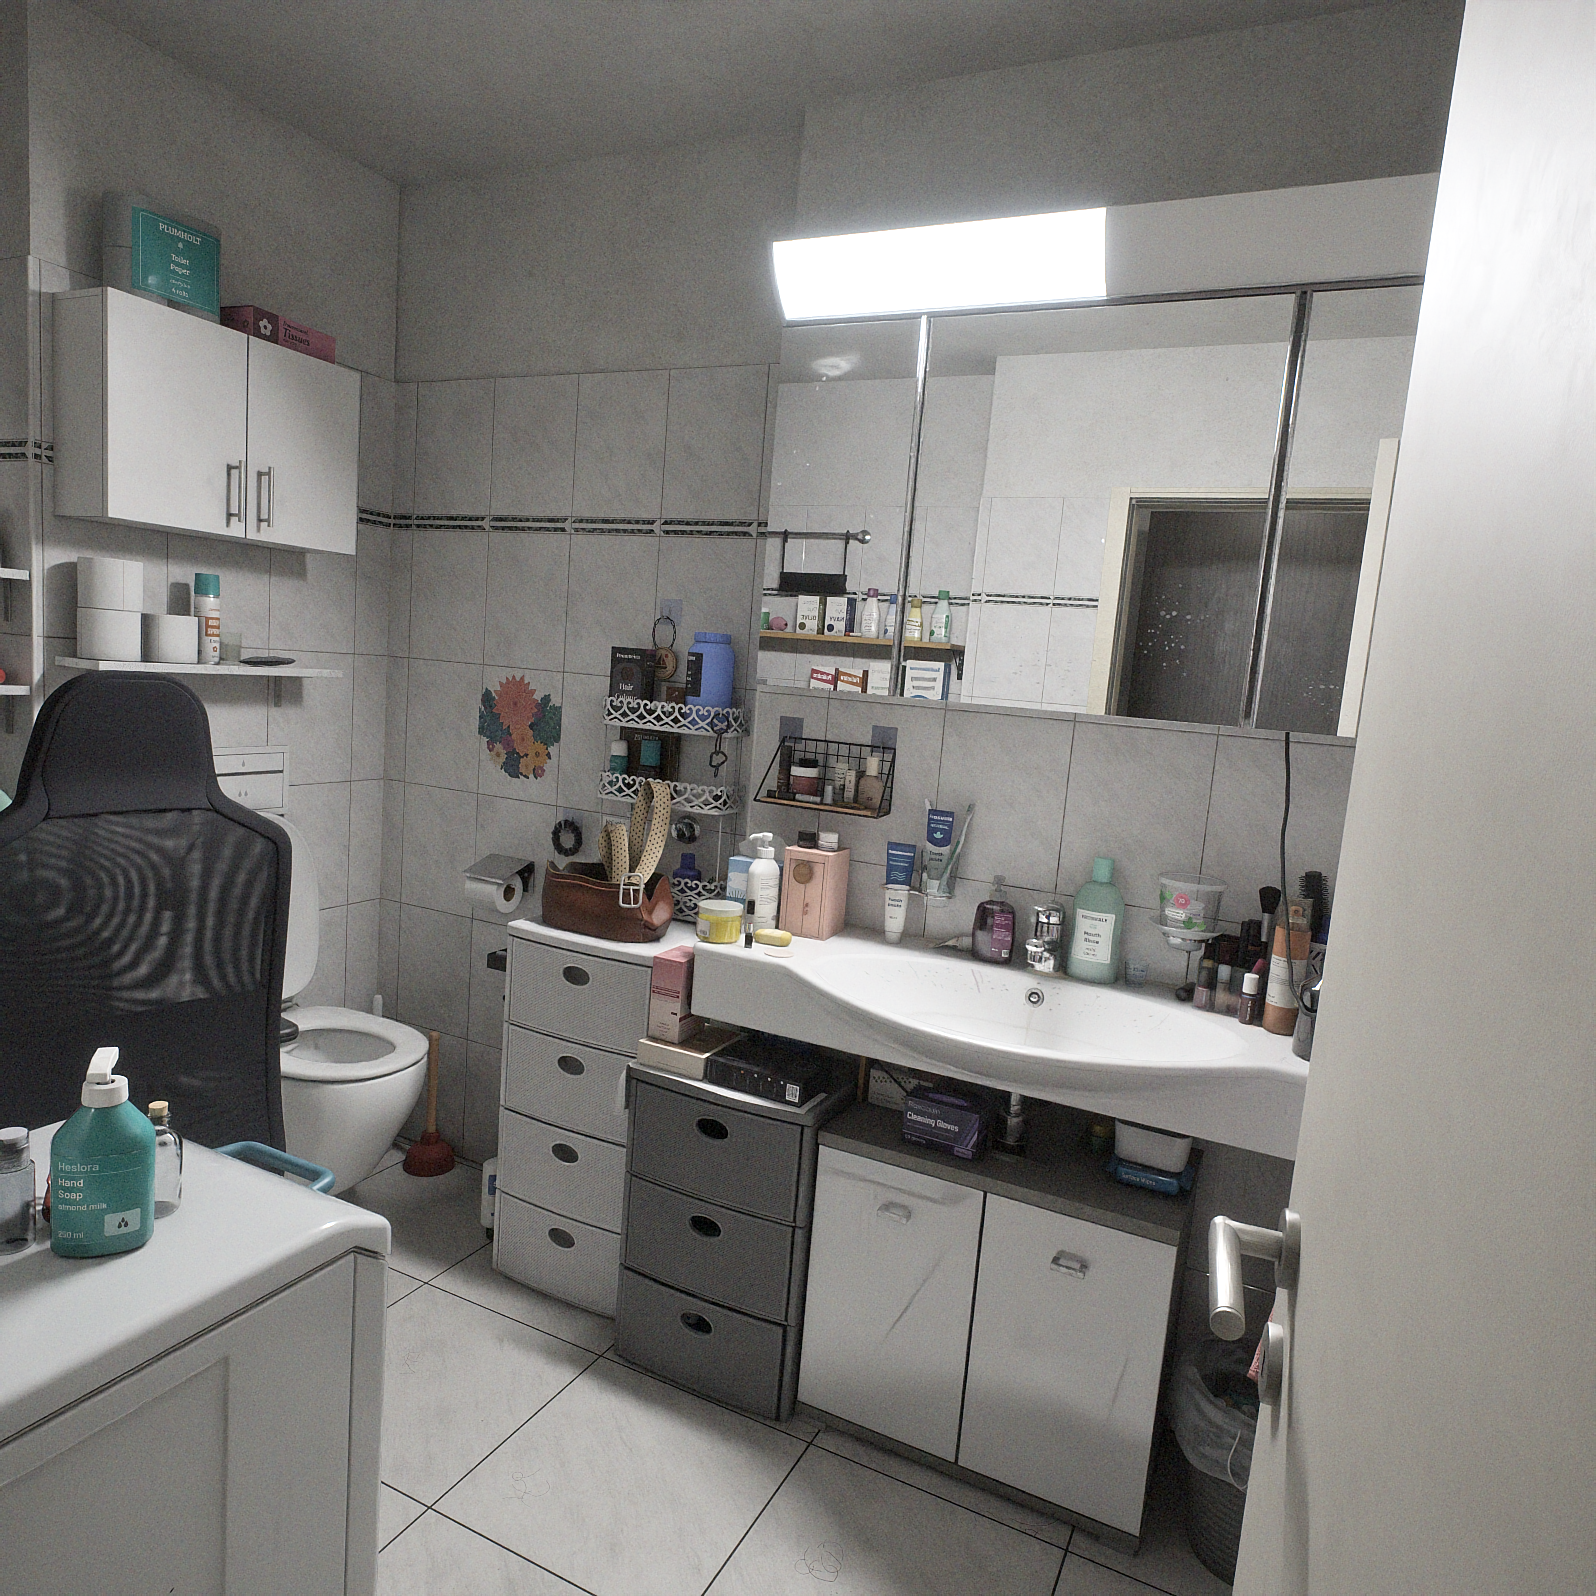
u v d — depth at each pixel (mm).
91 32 2082
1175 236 1702
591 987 2224
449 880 2883
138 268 2090
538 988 2288
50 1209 908
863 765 2242
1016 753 2101
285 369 2343
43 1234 942
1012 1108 1937
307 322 2577
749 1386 2017
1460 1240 383
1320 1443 578
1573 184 408
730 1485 1854
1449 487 557
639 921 2218
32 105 2009
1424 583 590
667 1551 1707
